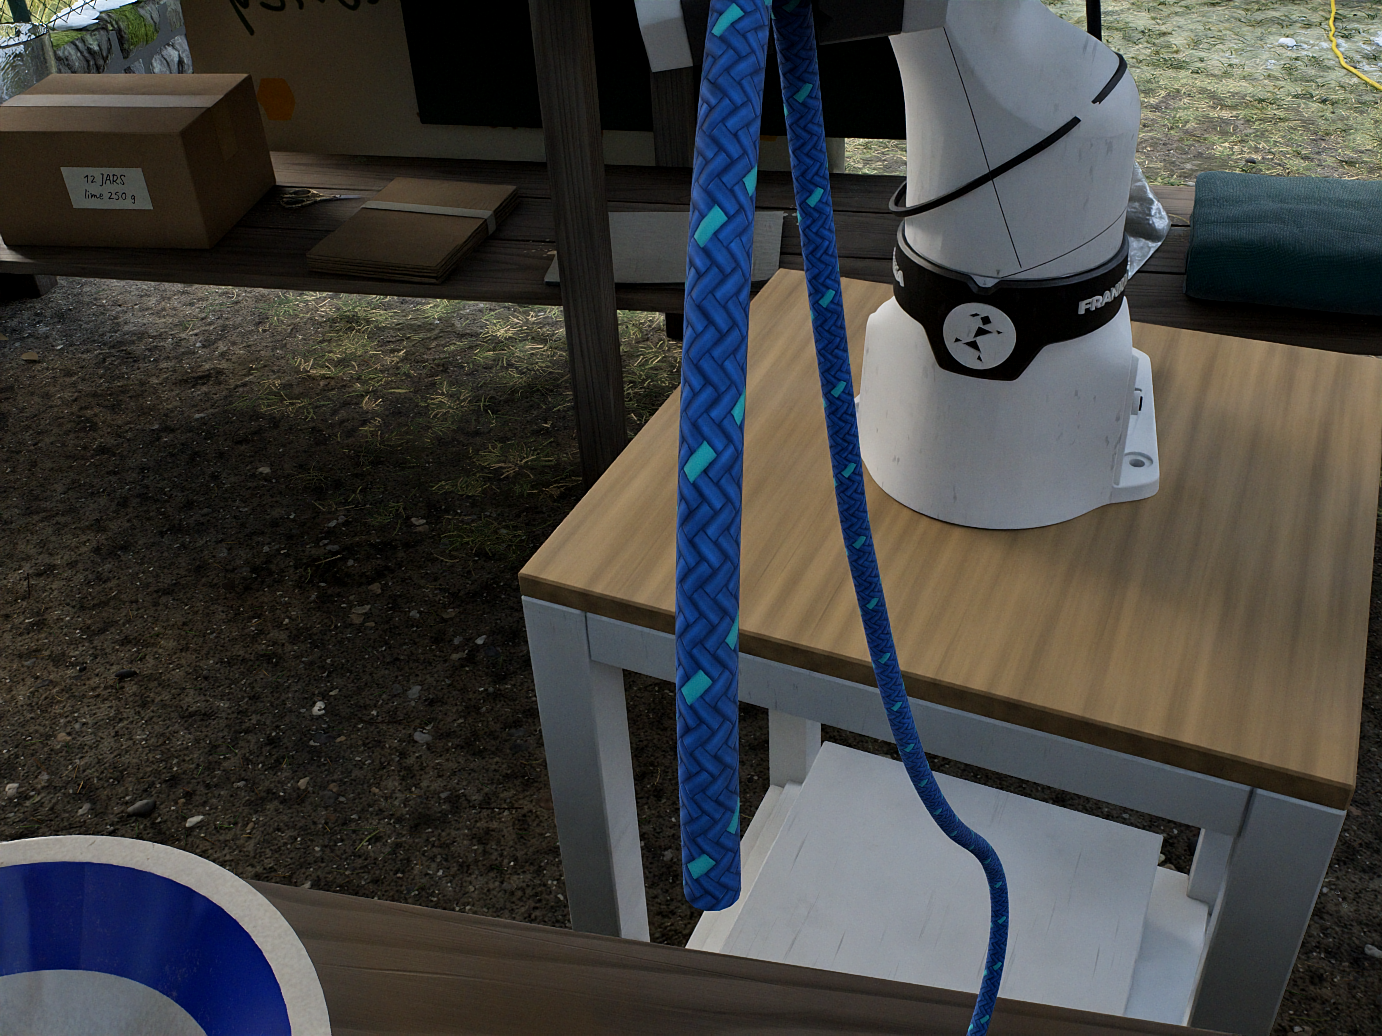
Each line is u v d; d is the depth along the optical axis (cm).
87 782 150.9
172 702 160.8
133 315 243.3
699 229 10.3
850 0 14.9
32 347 235.2
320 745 153.8
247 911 37.7
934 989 42.6
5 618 175.1
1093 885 102.6
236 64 228.3
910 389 73.3
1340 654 64.3
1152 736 60.7
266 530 188.0
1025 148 62.6
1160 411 82.1
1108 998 94.8
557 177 159.9
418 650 166.2
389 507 191.1
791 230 187.9
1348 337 157.0
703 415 10.2
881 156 286.5
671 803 144.3
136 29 328.4
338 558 182.0
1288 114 294.6
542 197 201.7
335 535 186.3
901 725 27.8
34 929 39.4
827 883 104.0
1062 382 69.9
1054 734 62.9
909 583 70.1
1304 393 82.9
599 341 171.9
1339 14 345.8
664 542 73.9
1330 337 157.2
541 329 229.7
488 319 235.5
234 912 37.7
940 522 74.2
